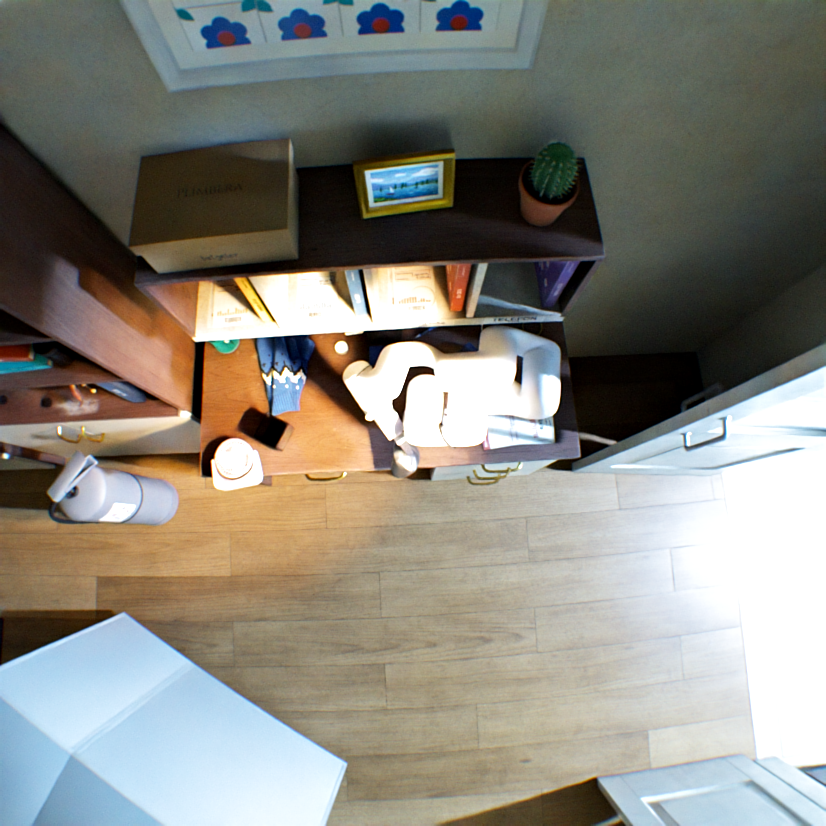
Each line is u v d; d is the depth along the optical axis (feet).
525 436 5.148
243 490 7.520
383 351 4.154
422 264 3.242
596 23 2.384
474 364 3.686
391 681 6.859
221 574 7.222
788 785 5.788
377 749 6.626
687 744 6.569
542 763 6.553
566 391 5.282
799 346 5.474
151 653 6.432
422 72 2.686
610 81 2.759
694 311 6.197
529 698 6.781
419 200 3.253
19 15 2.109
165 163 2.997
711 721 6.638
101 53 2.358
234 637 7.004
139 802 4.219
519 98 2.894
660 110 2.973
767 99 2.848
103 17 2.173
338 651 6.963
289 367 5.271
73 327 3.353
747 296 5.782
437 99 2.887
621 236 4.457
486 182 3.366
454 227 3.280
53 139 2.877
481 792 6.467
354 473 7.577
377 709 6.764
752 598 7.056
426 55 2.519
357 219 3.299
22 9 2.084
